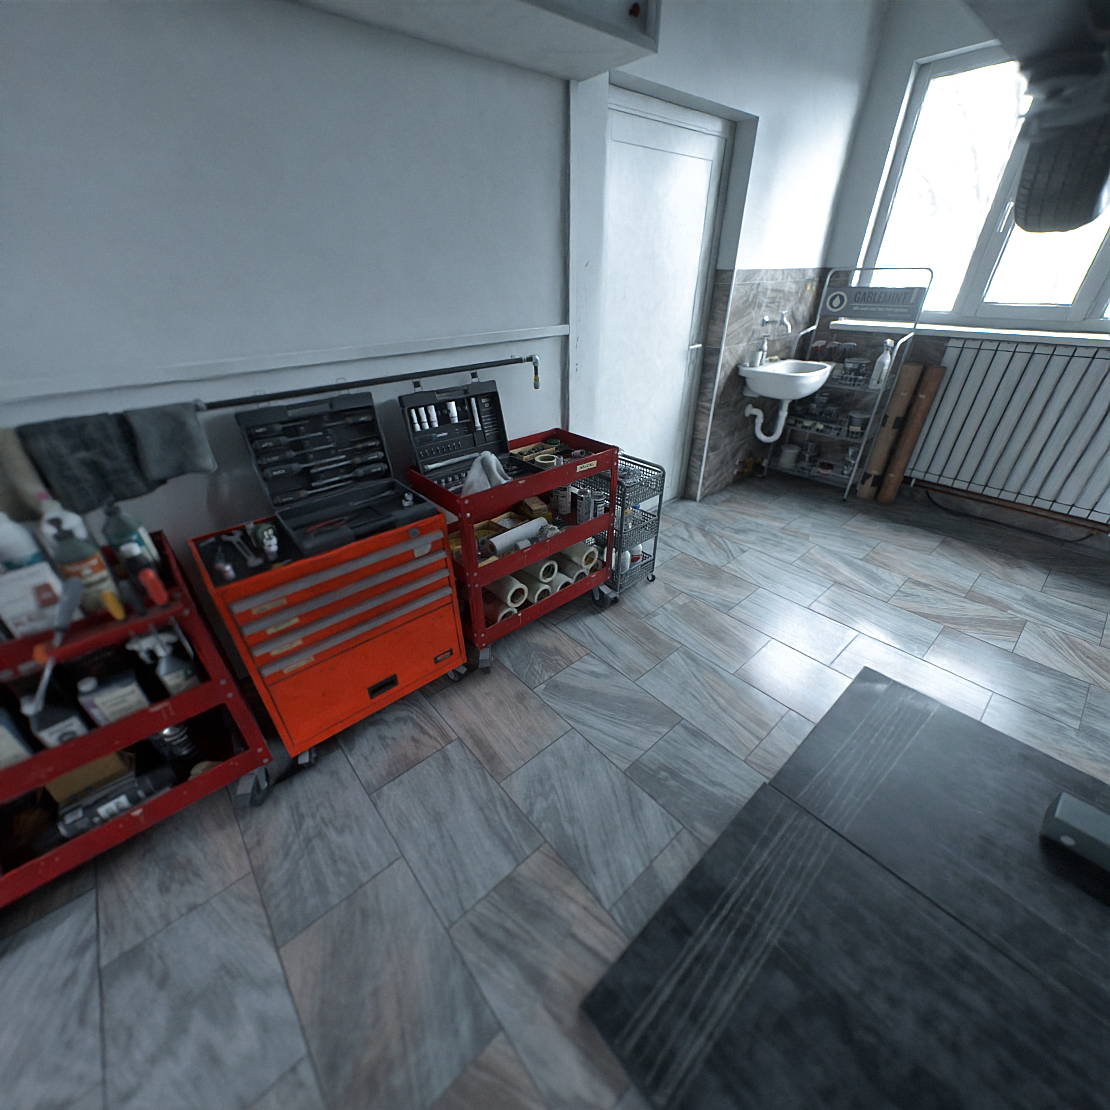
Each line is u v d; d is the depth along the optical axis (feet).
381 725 5.891
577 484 7.715
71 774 4.230
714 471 11.394
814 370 10.573
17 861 4.090
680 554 9.314
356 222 4.723
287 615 4.383
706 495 11.601
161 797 4.314
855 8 8.296
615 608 7.859
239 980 3.781
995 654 6.823
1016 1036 3.404
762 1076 3.251
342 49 4.157
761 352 9.965
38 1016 3.612
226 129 3.887
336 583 4.657
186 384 4.353
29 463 3.690
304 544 4.408
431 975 3.793
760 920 4.027
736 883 4.271
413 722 5.923
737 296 9.269
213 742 5.105
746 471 12.103
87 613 3.913
